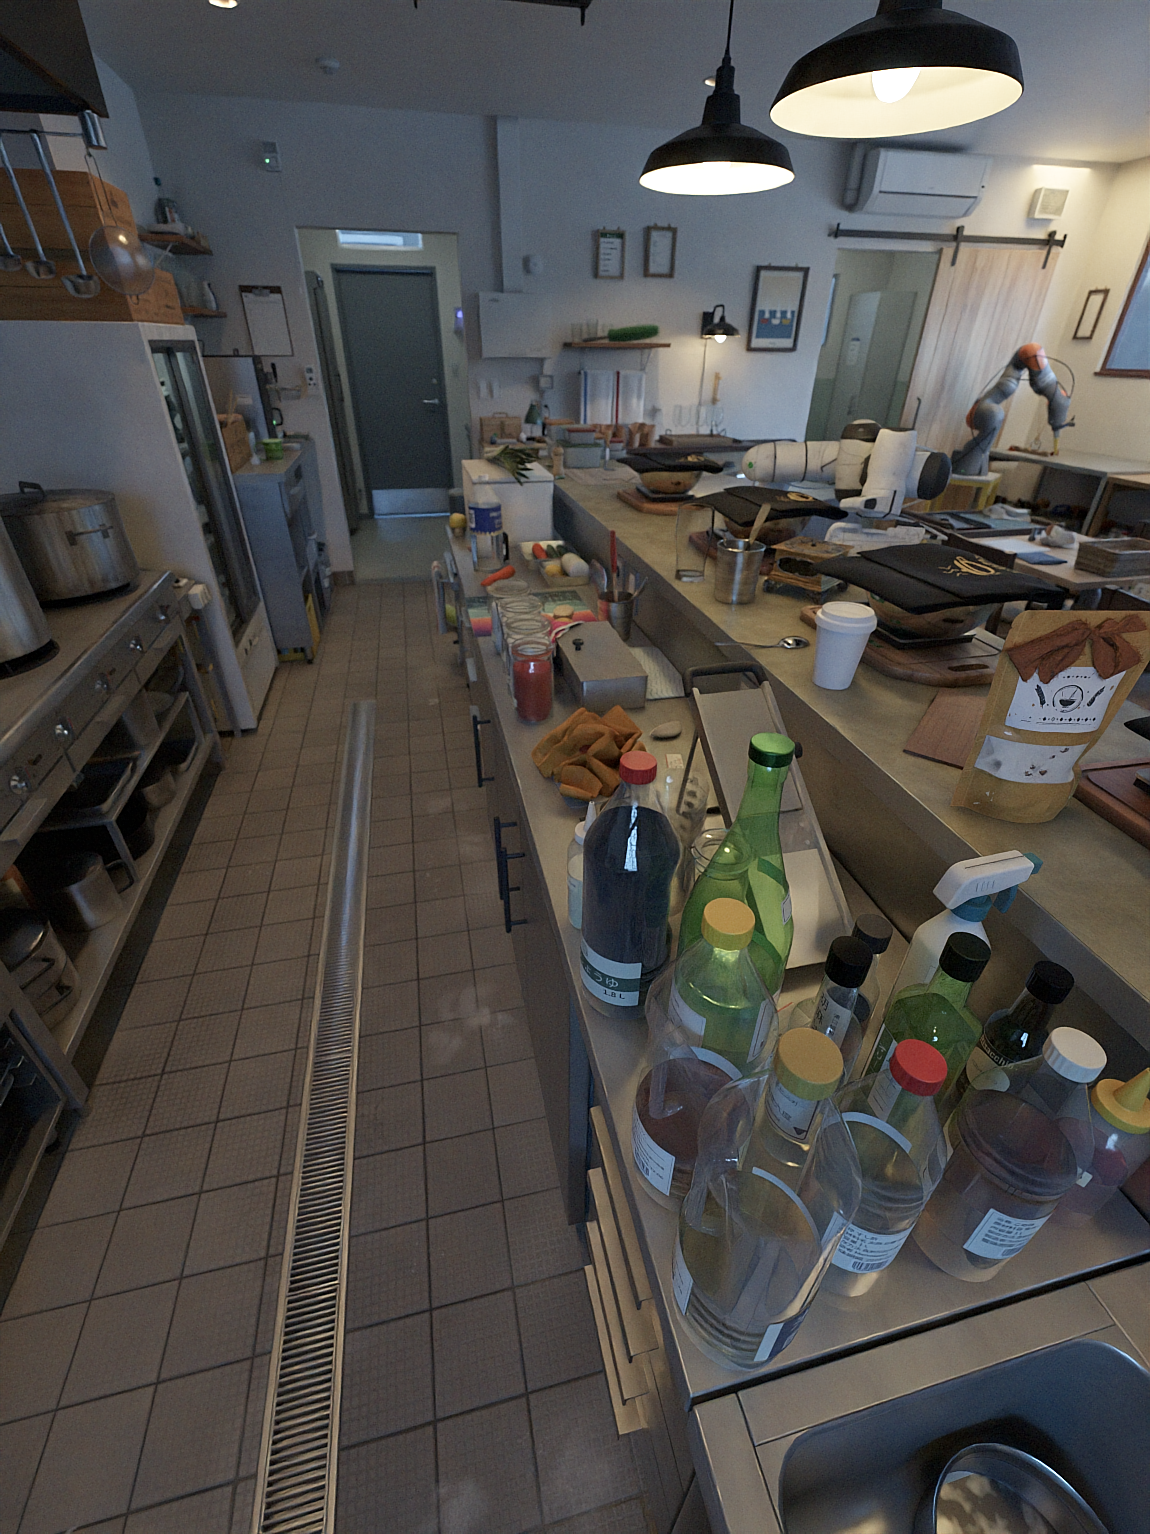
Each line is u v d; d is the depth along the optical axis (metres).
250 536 3.156
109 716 1.694
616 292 4.144
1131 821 0.737
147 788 2.089
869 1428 0.506
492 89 3.208
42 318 2.048
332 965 1.838
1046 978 0.572
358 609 4.280
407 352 5.871
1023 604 4.458
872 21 0.782
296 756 2.760
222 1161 1.397
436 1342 1.146
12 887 1.681
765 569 1.564
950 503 5.385
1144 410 4.420
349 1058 1.599
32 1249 1.259
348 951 1.886
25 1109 1.371
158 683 2.705
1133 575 2.562
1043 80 3.044
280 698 3.208
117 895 1.758
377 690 3.288
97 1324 1.164
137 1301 1.192
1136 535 3.028
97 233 1.971
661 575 1.568
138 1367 1.115
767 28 2.566
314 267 5.362
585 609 1.951
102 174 2.774
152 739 2.081
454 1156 1.408
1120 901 0.655
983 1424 0.605
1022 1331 0.528
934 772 0.852
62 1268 1.233
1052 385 4.402
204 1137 1.438
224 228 3.587
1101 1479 0.555
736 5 2.395
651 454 2.262
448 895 2.073
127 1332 1.155
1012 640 0.675
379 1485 1.002
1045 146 4.043
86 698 1.639
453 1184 1.361
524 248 3.924
